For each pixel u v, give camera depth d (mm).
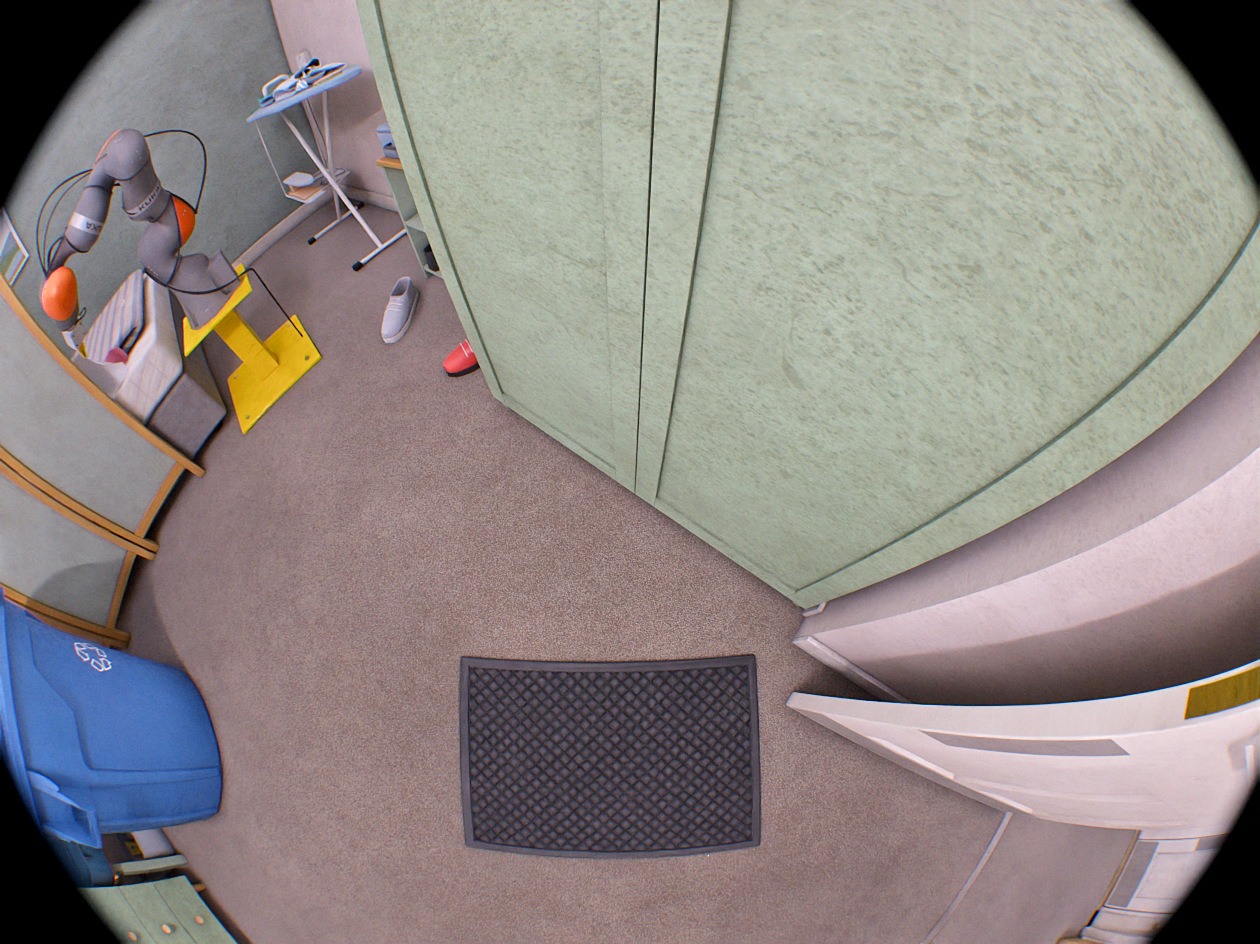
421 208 564
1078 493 263
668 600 977
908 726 422
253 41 610
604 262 461
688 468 749
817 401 429
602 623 952
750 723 854
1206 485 91
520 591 977
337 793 720
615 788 787
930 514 429
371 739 799
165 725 516
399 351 1283
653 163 304
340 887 584
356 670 869
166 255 585
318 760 751
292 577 954
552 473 1105
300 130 1352
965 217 187
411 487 1080
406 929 559
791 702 843
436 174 479
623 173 330
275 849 590
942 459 361
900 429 376
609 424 812
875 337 320
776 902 648
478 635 929
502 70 279
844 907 618
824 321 344
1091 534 224
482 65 280
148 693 516
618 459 904
